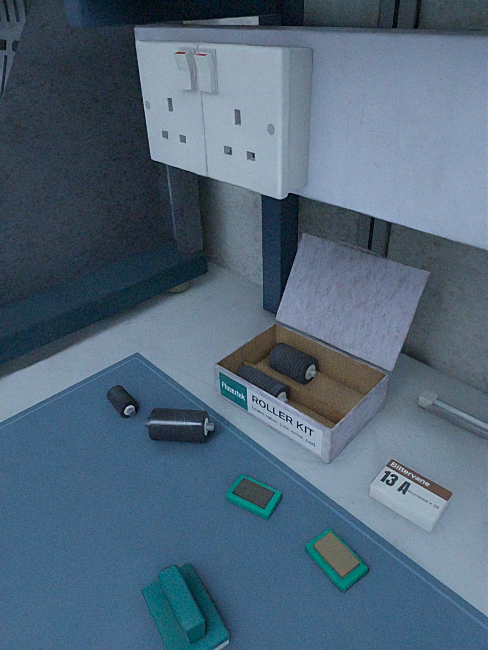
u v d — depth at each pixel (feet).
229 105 1.027
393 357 1.717
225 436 1.697
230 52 0.966
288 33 0.968
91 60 1.970
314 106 0.993
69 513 1.459
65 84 1.937
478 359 1.875
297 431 1.626
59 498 1.504
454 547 1.343
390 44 0.832
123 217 2.350
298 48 0.941
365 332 1.782
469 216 0.853
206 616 1.162
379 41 0.843
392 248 1.955
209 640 1.118
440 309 1.908
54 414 1.811
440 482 1.522
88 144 2.094
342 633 1.164
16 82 1.815
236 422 1.761
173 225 2.574
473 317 1.819
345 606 1.216
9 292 2.102
